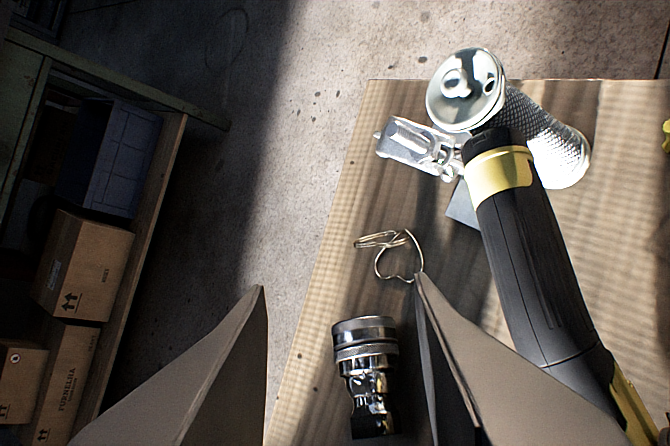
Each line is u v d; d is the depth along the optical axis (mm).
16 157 1819
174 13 2865
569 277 310
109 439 100
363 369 467
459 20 1671
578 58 1403
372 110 594
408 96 566
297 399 573
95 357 2207
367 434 459
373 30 1898
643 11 1324
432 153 402
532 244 311
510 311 309
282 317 1878
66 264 2084
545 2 1498
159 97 2100
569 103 454
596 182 427
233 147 2274
